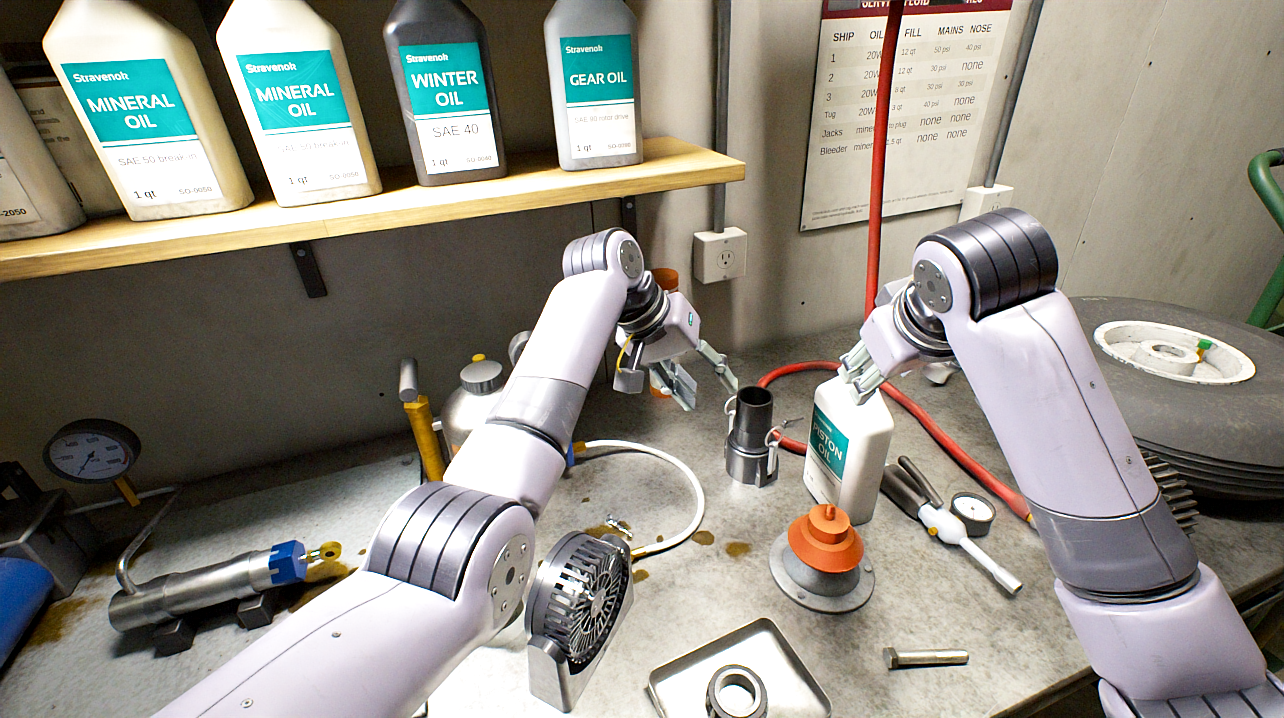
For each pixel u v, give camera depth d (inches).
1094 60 43.50
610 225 35.77
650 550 27.30
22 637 24.75
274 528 29.76
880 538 27.82
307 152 22.20
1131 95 46.77
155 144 20.83
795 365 41.07
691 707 21.23
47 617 25.61
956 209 45.69
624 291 20.99
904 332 17.24
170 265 28.40
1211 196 57.36
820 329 46.59
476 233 33.02
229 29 19.76
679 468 32.89
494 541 13.67
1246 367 30.64
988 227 13.61
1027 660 22.27
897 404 37.40
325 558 25.59
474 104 23.93
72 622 25.33
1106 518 12.48
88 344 28.74
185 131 20.93
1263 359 31.10
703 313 41.59
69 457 25.66
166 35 19.75
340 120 22.22
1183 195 55.61
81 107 19.81
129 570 27.75
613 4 23.72
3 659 22.64
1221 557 26.01
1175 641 11.76
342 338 33.12
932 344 16.57
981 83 40.54
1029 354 12.98
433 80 22.99
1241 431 26.38
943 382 38.77
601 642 23.06
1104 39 42.88
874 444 25.78
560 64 24.23
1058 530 13.22
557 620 21.41
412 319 34.07
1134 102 47.19
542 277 35.76
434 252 32.68
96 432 25.33
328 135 22.26
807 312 45.19
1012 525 28.16
